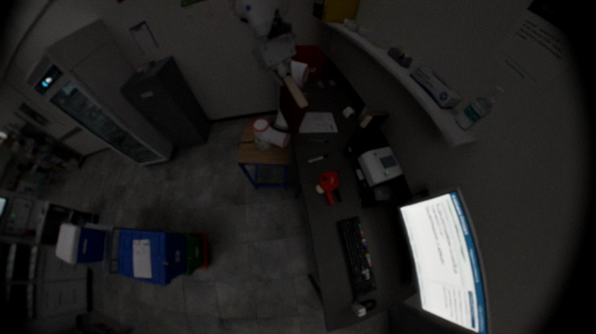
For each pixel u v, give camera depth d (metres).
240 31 1.106
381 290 0.500
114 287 0.898
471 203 0.321
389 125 0.823
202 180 1.745
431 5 0.278
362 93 1.047
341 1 0.690
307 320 0.987
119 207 1.480
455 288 0.205
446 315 0.192
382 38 0.653
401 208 0.529
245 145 1.075
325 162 0.867
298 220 1.523
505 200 0.183
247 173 1.211
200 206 1.581
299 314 1.024
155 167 1.832
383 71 0.752
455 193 0.277
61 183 1.548
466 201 0.345
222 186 1.711
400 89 0.660
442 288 0.252
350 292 0.516
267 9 0.274
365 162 0.709
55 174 1.659
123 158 1.919
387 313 0.925
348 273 0.565
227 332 0.892
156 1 0.609
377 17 0.611
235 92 1.796
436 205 0.348
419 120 0.579
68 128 1.161
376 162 0.673
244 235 1.440
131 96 0.993
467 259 0.199
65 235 0.365
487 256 0.207
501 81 0.157
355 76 1.079
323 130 0.987
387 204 0.728
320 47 1.367
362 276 0.539
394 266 0.554
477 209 0.291
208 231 1.443
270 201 1.629
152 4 0.615
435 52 0.374
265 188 1.704
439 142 0.479
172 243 0.837
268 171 1.810
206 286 1.139
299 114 0.462
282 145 0.880
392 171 0.647
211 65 1.371
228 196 1.651
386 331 0.810
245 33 1.135
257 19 0.287
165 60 1.061
